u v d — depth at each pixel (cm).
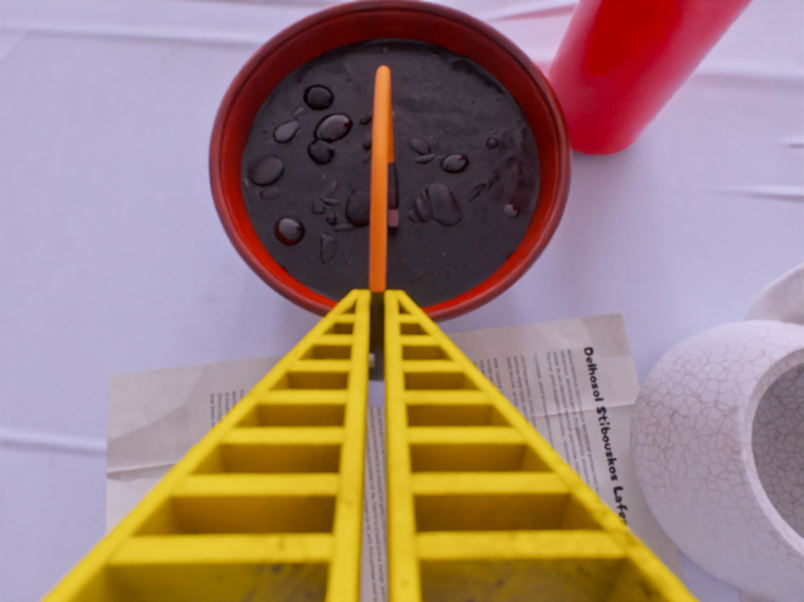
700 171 31.4
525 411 27.9
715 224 30.6
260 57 25.7
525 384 28.3
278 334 28.8
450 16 26.5
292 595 6.2
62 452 27.2
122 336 28.7
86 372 28.2
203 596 6.2
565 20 33.8
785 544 18.9
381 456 27.3
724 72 32.8
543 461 7.5
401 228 25.4
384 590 25.8
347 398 8.8
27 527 26.3
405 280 24.8
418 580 6.2
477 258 25.1
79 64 32.7
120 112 31.9
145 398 27.8
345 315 11.6
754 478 19.8
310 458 7.9
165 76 32.6
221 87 32.4
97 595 5.7
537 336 28.9
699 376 22.5
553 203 24.2
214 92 32.3
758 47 33.5
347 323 11.4
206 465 7.4
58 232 30.0
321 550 6.0
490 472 8.2
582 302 29.4
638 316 29.3
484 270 25.0
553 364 28.5
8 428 27.4
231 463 7.9
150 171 31.0
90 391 27.9
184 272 29.6
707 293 29.6
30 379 28.0
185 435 27.4
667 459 22.5
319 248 25.1
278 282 22.9
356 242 25.2
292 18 33.5
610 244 30.3
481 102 27.2
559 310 29.3
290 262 25.0
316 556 5.9
